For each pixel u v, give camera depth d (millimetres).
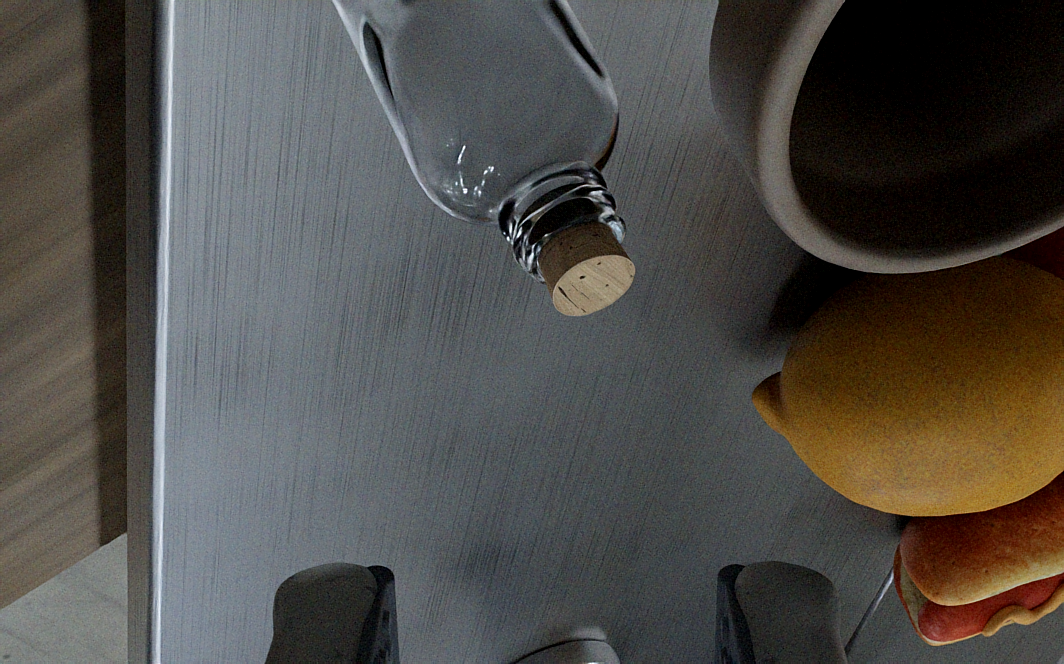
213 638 548
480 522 555
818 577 200
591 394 522
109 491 723
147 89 377
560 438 535
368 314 453
